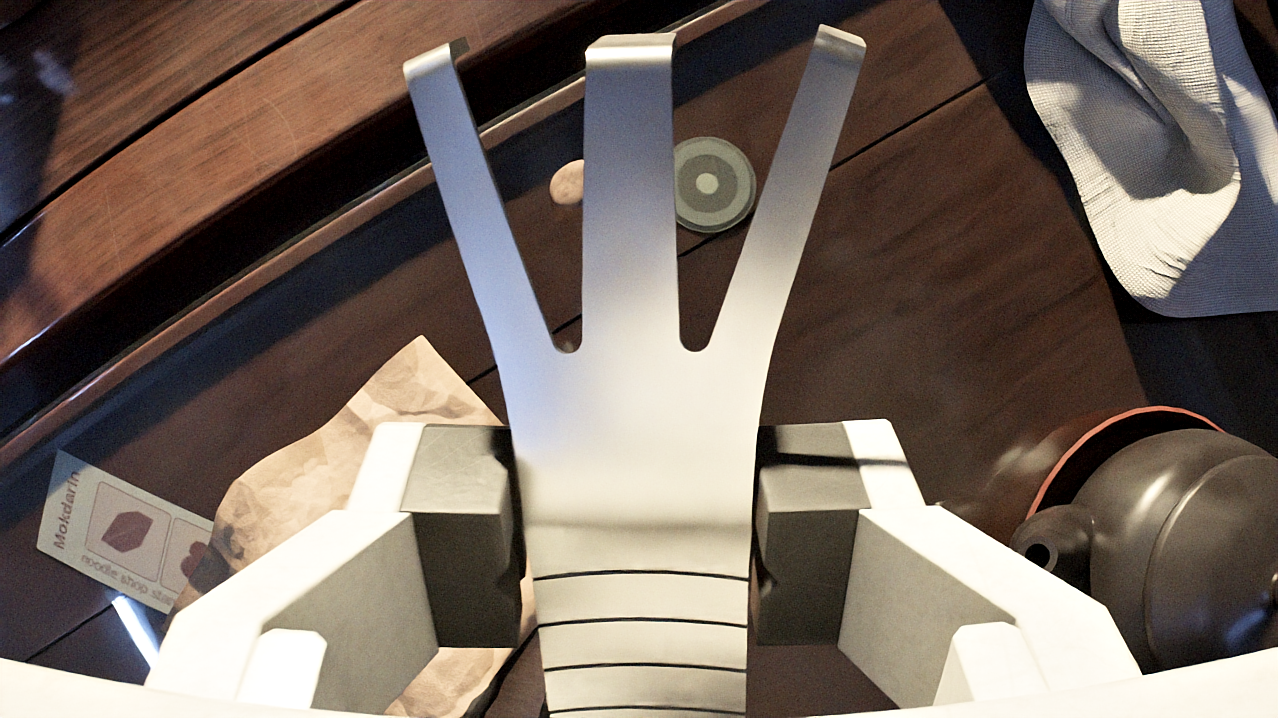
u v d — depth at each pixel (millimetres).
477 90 598
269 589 69
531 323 92
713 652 93
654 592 92
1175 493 314
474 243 91
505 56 548
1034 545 307
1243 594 284
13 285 460
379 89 517
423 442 91
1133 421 377
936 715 54
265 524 287
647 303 92
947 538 81
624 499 92
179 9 499
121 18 491
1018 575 76
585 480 92
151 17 495
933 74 404
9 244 462
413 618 84
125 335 577
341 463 315
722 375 92
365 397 326
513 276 92
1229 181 370
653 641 93
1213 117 360
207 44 501
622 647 93
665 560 92
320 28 515
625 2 604
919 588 80
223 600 67
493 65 551
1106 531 322
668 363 92
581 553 92
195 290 597
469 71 536
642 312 92
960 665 67
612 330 92
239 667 60
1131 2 366
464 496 84
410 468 88
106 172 480
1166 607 293
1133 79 379
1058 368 399
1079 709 53
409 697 272
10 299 459
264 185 501
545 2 541
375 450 89
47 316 463
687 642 93
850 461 92
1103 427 369
